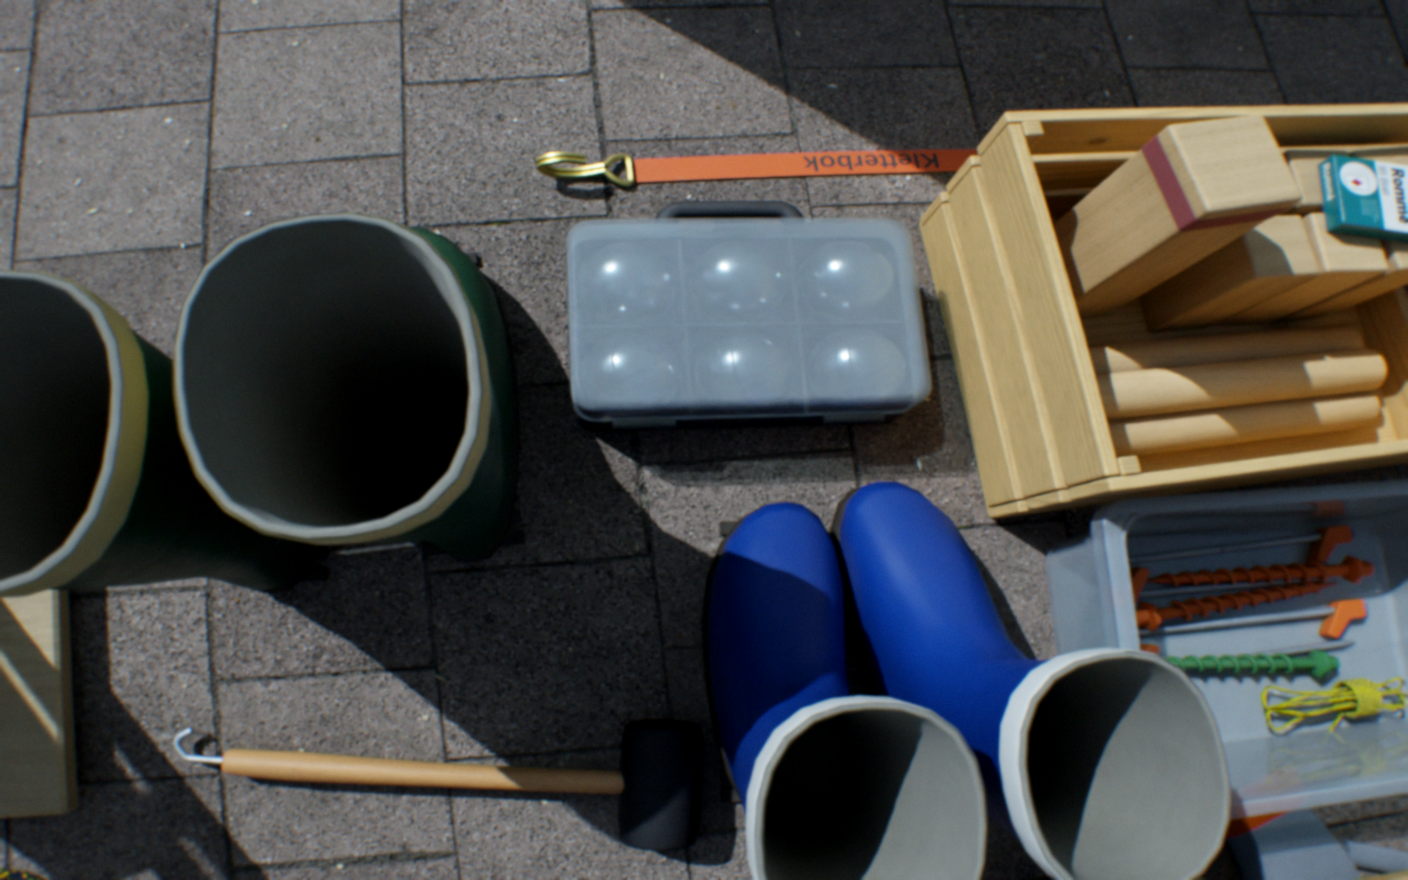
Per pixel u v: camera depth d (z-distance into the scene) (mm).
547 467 732
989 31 855
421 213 770
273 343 439
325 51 797
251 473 395
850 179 807
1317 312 771
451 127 789
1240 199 536
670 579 721
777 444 750
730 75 822
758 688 574
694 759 648
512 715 689
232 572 562
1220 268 676
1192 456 763
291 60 793
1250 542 750
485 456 408
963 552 664
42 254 737
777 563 652
